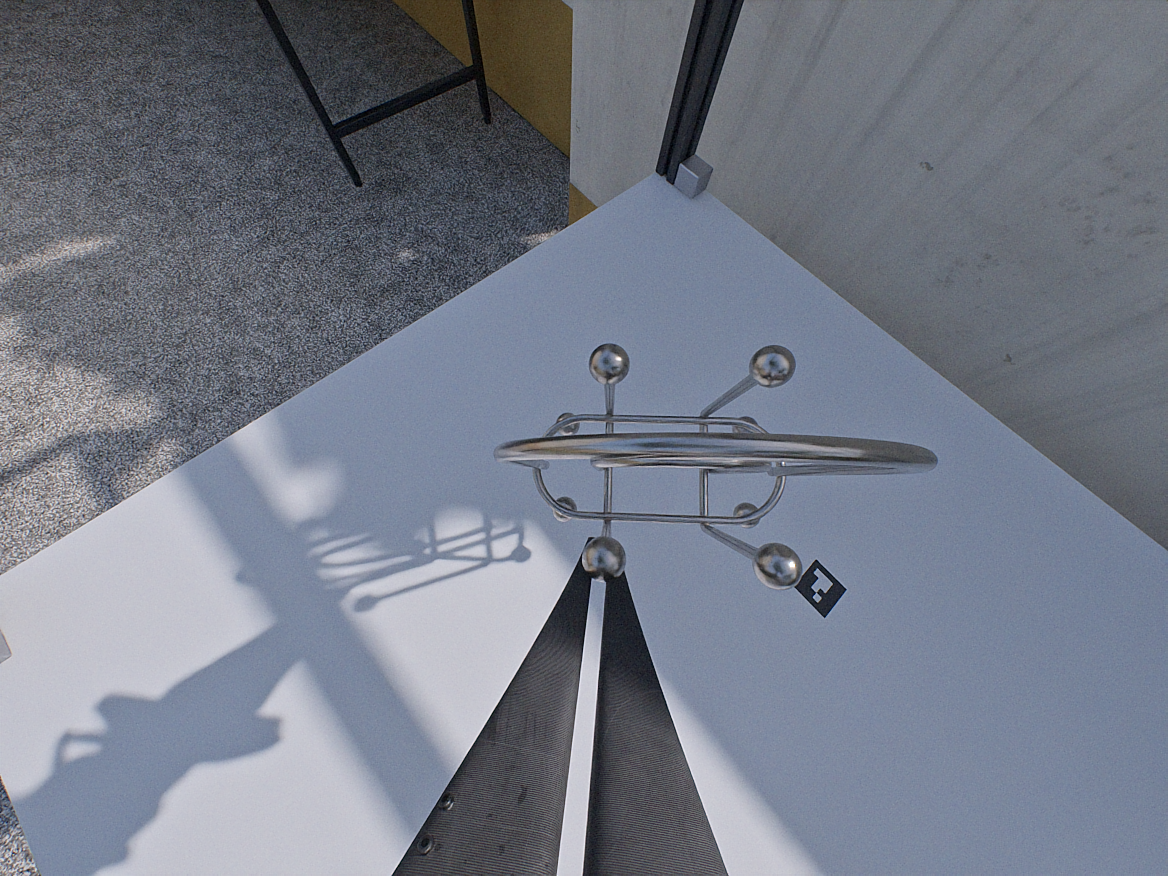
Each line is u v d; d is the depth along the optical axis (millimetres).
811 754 368
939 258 627
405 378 468
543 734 101
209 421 1305
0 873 916
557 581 403
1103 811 371
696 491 447
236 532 396
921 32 499
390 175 1740
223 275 1501
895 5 502
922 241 630
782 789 357
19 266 1448
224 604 374
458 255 1618
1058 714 396
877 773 367
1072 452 655
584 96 969
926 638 411
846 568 430
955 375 717
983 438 499
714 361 509
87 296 1428
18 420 1261
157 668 353
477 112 1925
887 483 468
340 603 381
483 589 395
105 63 1839
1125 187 456
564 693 111
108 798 322
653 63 785
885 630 411
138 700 345
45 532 1158
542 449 101
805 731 374
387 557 398
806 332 536
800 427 485
